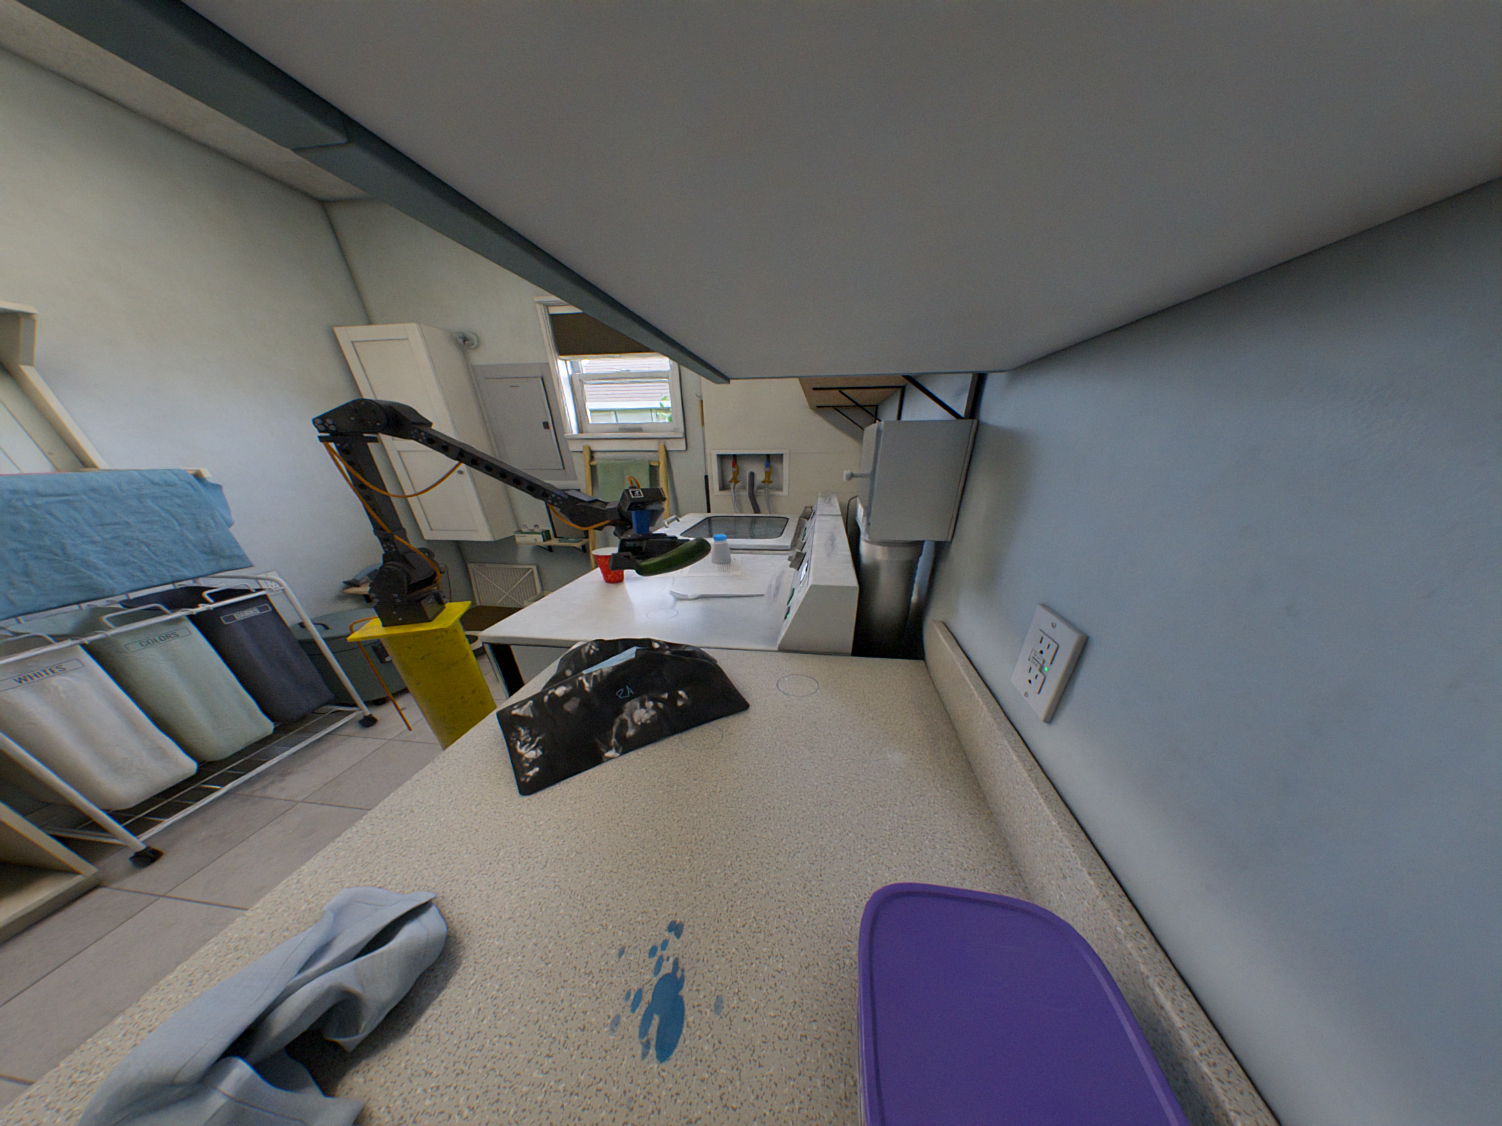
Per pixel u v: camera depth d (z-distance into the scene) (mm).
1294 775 177
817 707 578
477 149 114
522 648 816
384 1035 259
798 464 1969
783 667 682
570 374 2048
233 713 1294
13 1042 796
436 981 285
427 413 1950
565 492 779
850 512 2049
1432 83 95
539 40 83
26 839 966
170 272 1378
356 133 105
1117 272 200
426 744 1582
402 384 1899
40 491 923
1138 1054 184
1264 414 198
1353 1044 154
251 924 320
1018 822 359
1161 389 260
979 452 557
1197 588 227
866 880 349
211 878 1096
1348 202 142
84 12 72
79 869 1032
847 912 325
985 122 105
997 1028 193
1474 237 136
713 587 1066
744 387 1837
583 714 520
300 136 102
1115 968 242
